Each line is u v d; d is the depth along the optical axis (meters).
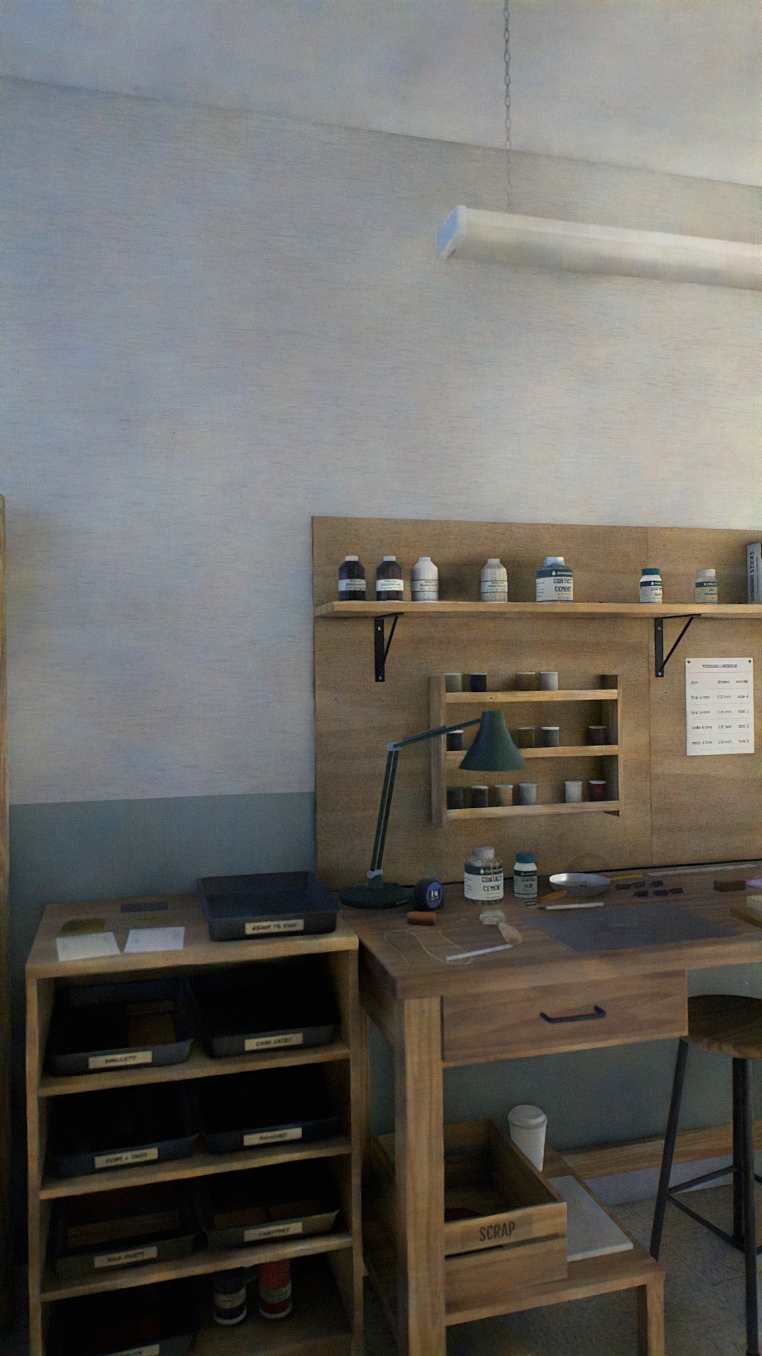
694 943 1.736
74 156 2.069
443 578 2.268
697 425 2.480
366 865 2.212
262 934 1.732
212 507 2.143
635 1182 2.397
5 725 1.971
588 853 2.365
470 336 2.313
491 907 2.019
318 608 2.137
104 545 2.079
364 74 2.040
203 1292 1.867
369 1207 2.053
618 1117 2.403
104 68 2.008
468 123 2.228
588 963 1.653
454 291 2.302
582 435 2.391
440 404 2.291
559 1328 1.945
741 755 2.485
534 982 1.626
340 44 1.941
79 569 2.065
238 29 1.892
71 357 2.064
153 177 2.114
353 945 1.741
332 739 2.192
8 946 1.971
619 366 2.421
